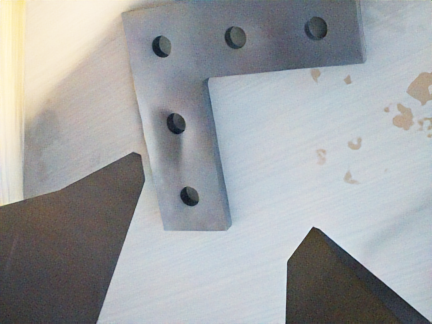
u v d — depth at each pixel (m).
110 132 0.191
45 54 0.192
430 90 0.153
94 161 0.197
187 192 0.188
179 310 0.202
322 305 0.116
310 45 0.157
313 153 0.170
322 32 0.159
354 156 0.166
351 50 0.153
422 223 0.164
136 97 0.184
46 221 0.073
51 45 0.190
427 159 0.159
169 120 0.180
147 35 0.172
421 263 0.167
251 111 0.172
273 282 0.186
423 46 0.151
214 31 0.165
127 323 0.212
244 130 0.175
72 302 0.058
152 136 0.181
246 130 0.175
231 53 0.165
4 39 0.172
